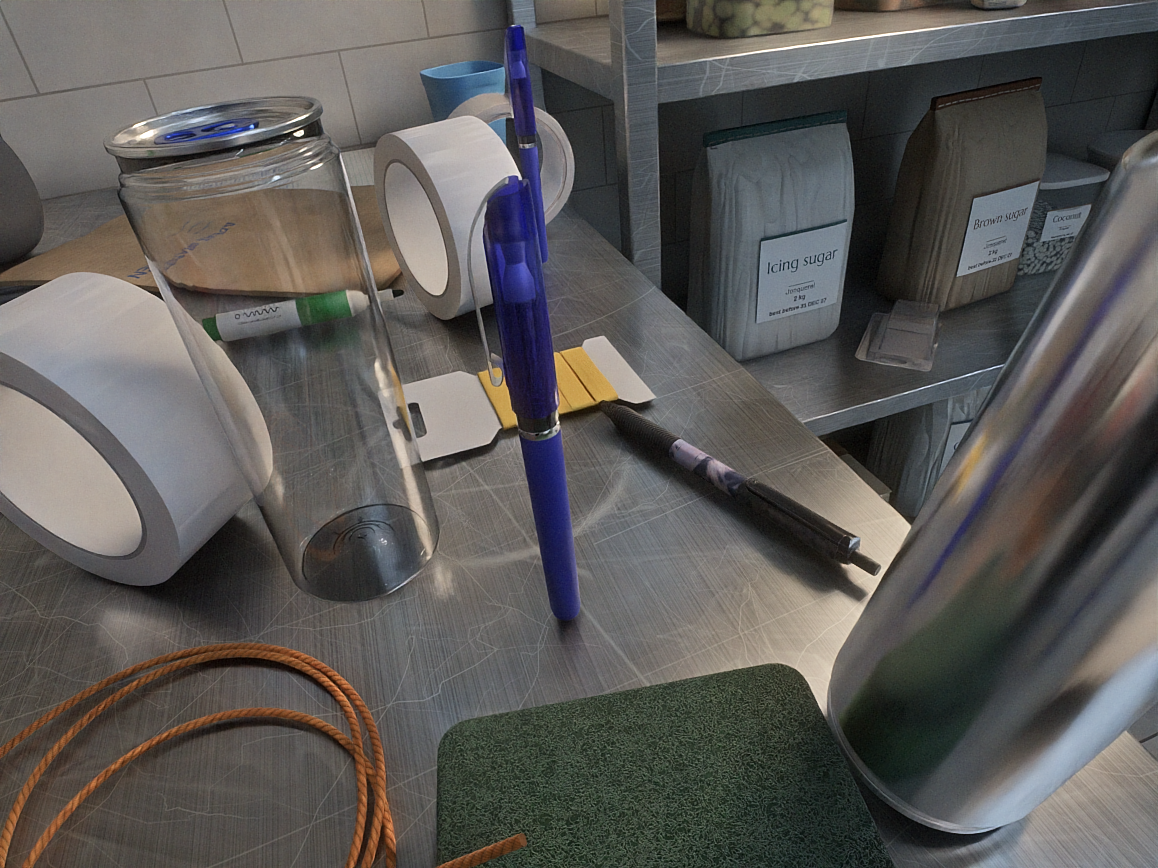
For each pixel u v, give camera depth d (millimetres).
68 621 259
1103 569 117
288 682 230
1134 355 104
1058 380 116
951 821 167
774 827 152
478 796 163
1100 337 108
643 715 176
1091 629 123
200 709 224
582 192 947
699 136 958
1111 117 1173
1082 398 112
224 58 740
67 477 278
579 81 630
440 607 251
